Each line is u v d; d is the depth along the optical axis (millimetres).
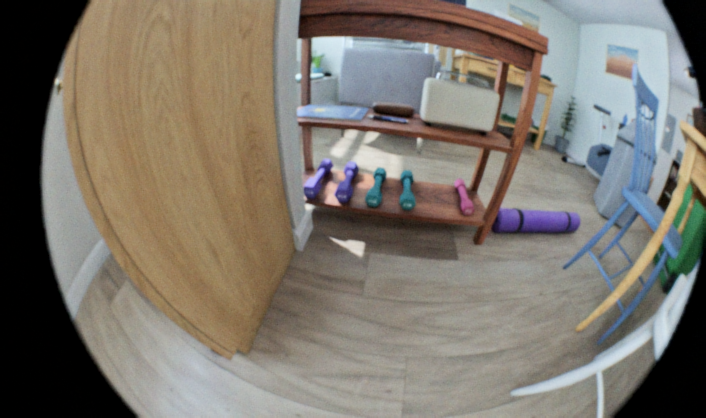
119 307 202
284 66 445
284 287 556
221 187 309
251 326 383
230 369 283
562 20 1563
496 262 690
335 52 2370
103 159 76
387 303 552
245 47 294
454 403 274
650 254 150
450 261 702
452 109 619
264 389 270
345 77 1459
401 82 1340
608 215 883
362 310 526
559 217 775
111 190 91
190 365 232
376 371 368
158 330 258
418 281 626
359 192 837
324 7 432
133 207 126
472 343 424
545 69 2026
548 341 363
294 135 579
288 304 508
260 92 383
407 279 632
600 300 409
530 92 477
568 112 2032
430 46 1875
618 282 436
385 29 470
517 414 186
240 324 338
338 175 940
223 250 315
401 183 923
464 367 363
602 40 1134
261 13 298
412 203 740
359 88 1462
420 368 374
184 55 169
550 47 1846
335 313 508
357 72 1410
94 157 62
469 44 457
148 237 148
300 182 669
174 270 188
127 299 256
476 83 2342
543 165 1672
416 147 1663
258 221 443
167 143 180
